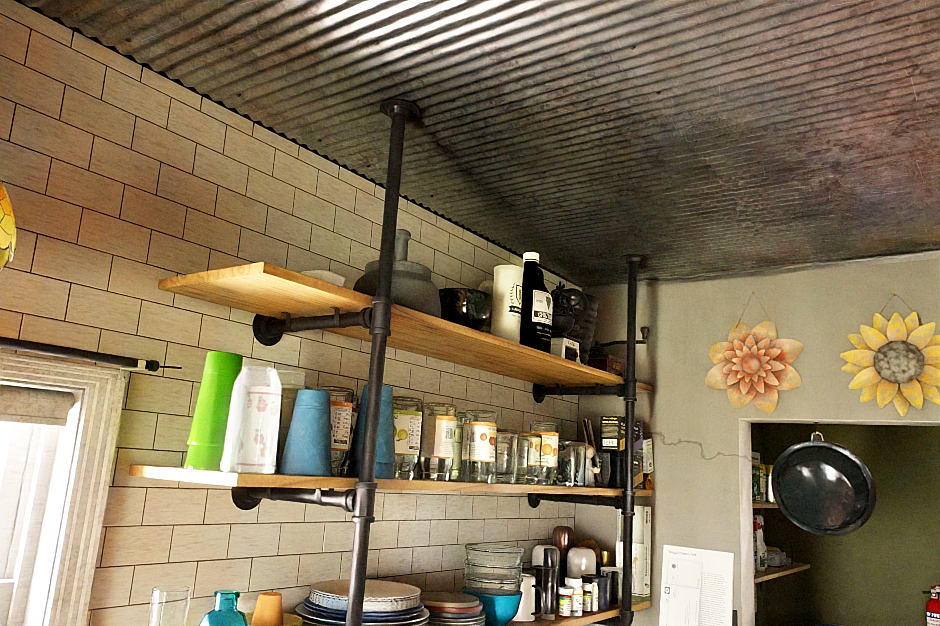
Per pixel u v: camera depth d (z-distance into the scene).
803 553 4.304
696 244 2.194
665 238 2.155
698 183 1.751
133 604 1.291
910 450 4.101
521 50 1.241
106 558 1.258
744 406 2.324
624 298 2.639
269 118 1.559
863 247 2.111
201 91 1.452
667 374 2.490
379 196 1.875
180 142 1.426
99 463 1.243
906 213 1.839
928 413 2.038
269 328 1.539
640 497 2.459
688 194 1.805
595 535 2.525
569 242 2.238
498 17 1.155
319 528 1.640
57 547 1.196
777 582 4.353
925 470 4.043
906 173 1.619
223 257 1.486
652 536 2.410
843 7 1.076
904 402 2.063
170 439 1.366
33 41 1.221
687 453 2.398
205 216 1.458
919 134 1.444
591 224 2.084
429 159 1.710
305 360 1.639
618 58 1.242
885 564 4.063
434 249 2.045
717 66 1.259
